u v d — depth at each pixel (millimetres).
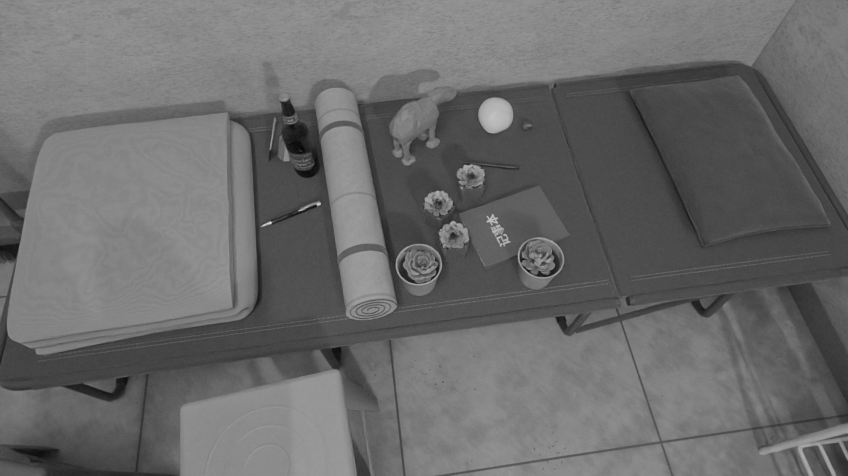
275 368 1371
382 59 1307
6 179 1486
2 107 1275
